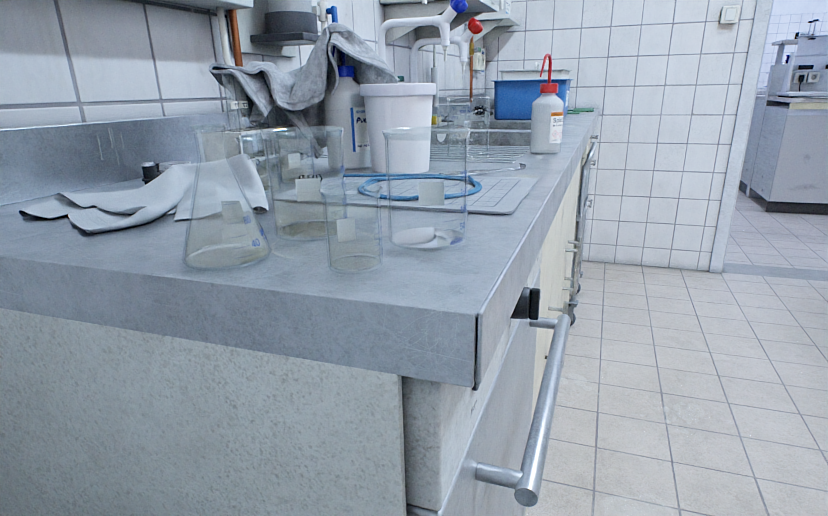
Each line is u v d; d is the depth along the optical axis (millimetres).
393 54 1756
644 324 2345
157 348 400
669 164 2872
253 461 407
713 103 2711
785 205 4256
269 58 1131
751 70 2599
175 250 447
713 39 2622
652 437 1597
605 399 1793
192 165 666
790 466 1466
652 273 2975
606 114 2894
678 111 2775
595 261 3179
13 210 614
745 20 2555
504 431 663
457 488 427
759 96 4811
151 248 454
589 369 1984
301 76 799
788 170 4120
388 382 338
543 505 1346
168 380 408
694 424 1653
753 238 3597
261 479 411
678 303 2562
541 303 1026
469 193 627
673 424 1656
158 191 603
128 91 810
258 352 367
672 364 2008
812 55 4073
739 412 1710
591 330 2298
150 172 704
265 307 351
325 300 333
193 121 923
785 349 2104
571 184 1599
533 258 523
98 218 547
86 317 416
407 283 362
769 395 1798
